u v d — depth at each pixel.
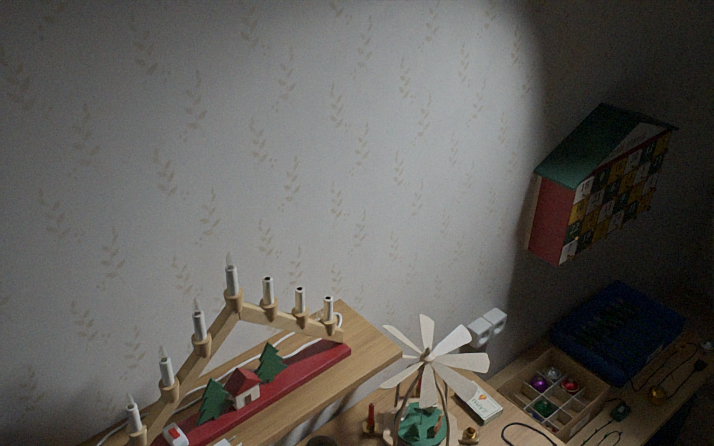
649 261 2.750
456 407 1.706
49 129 0.899
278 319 1.182
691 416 2.646
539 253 1.923
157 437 1.169
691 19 2.019
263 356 1.220
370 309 1.589
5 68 0.827
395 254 1.555
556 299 2.297
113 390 1.177
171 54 0.965
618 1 1.697
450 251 1.710
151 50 0.943
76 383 1.118
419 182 1.491
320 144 1.237
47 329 1.035
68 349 1.077
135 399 1.221
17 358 1.022
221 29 0.999
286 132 1.170
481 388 1.731
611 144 1.771
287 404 1.250
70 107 0.904
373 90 1.265
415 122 1.388
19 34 0.820
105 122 0.946
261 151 1.152
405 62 1.289
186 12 0.951
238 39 1.026
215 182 1.118
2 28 0.804
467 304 1.897
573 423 1.954
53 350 1.059
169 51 0.961
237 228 1.196
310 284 1.400
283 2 1.049
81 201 0.976
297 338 1.387
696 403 2.699
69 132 0.919
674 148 2.382
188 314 1.212
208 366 1.308
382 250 1.515
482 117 1.537
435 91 1.386
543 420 2.017
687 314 3.124
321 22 1.114
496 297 1.996
